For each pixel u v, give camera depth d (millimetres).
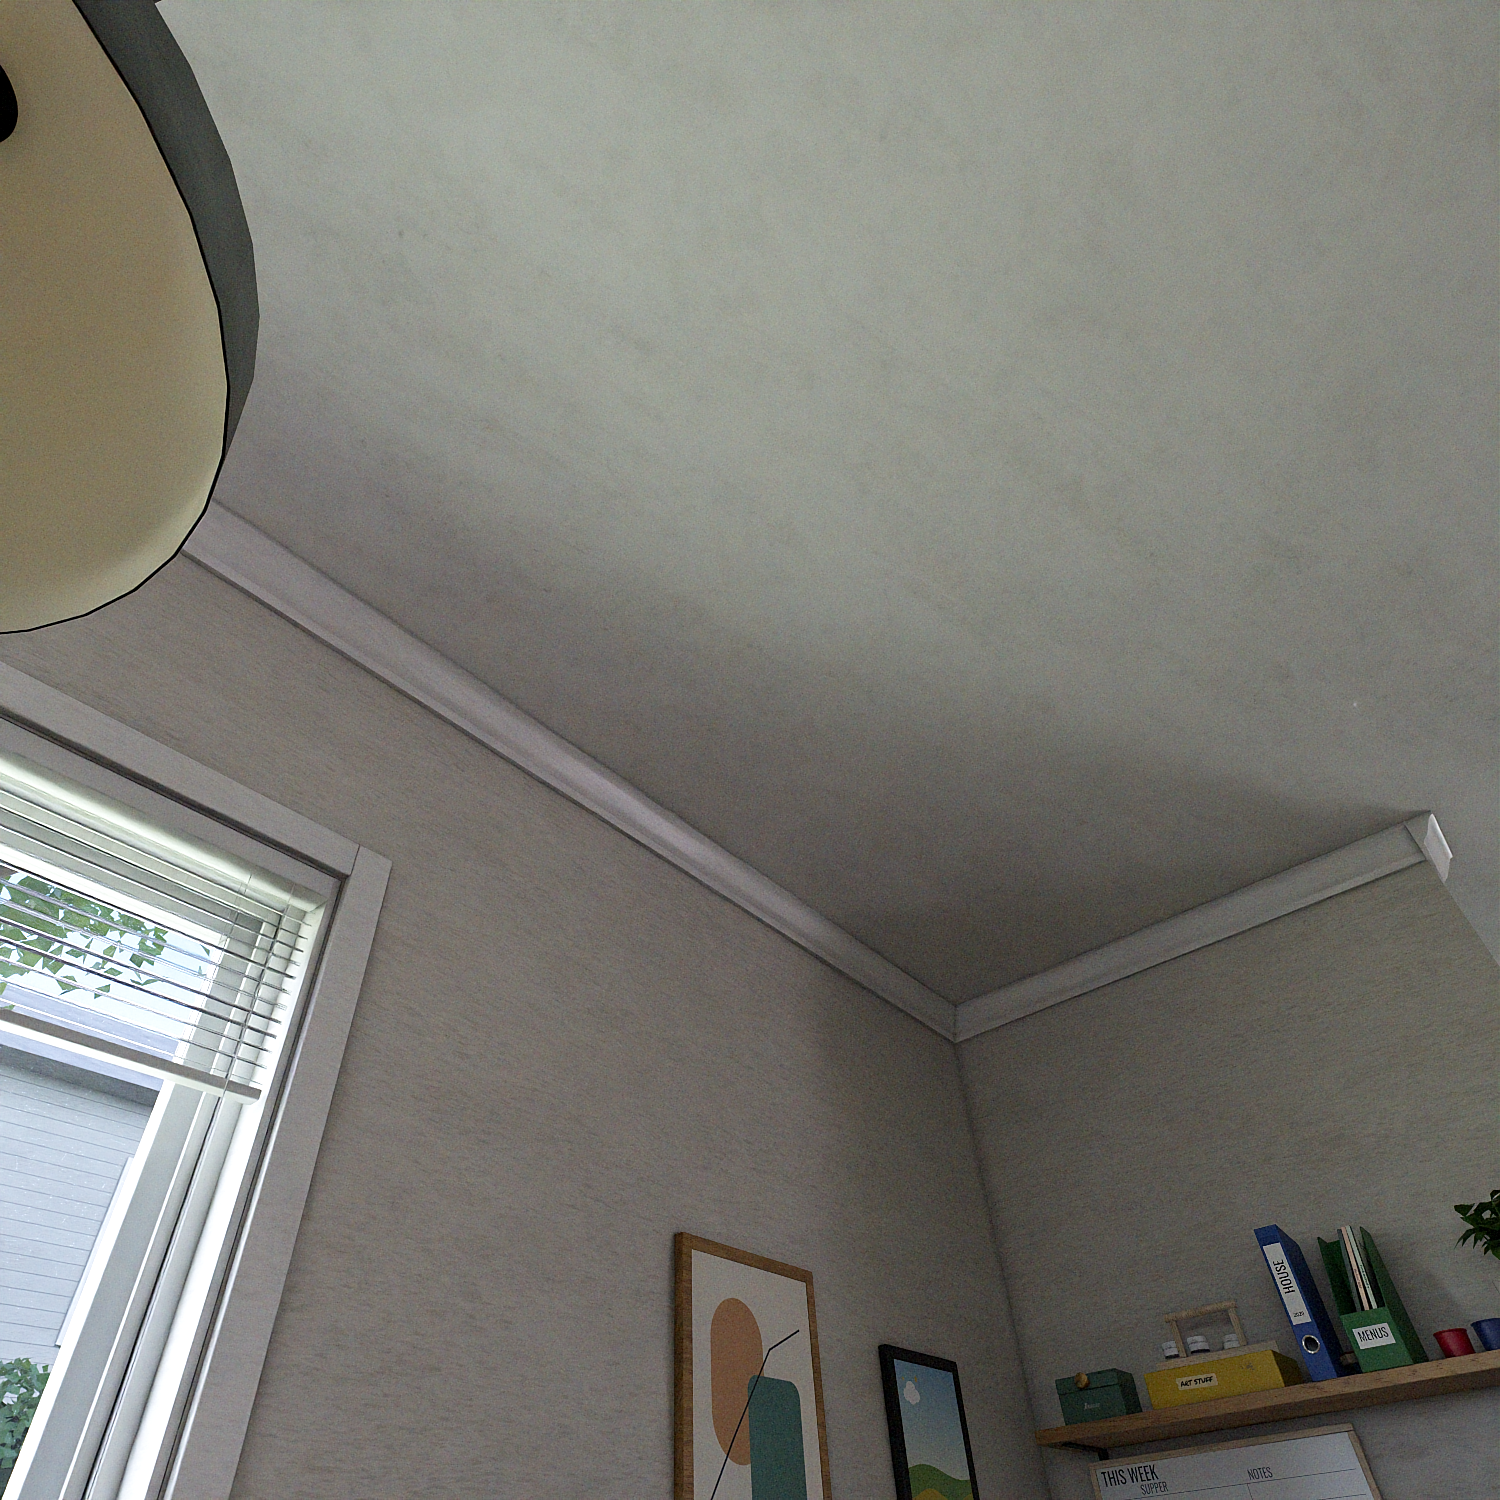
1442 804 2473
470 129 1277
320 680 1733
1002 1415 2318
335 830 1600
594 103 1263
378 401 1542
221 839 1407
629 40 1216
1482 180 1390
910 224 1392
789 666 2005
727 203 1359
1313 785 2387
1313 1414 2067
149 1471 1018
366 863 1596
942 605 1908
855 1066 2566
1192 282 1474
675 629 1916
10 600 537
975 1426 2210
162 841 1380
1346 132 1335
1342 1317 1953
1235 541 1833
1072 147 1331
